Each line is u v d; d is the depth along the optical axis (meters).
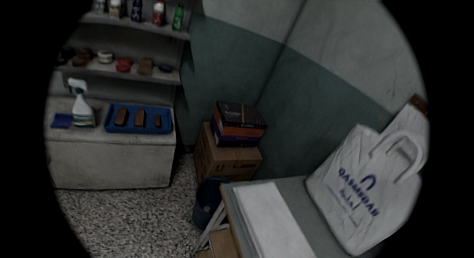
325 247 0.471
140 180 1.058
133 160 0.928
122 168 0.940
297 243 0.428
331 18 0.849
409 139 0.355
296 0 1.002
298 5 1.027
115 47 0.846
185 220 1.126
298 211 0.549
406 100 0.549
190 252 0.980
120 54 0.878
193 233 1.077
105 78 0.929
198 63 1.089
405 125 0.518
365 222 0.433
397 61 0.574
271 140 1.264
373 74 0.666
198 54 1.051
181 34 0.764
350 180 0.489
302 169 0.993
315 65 0.947
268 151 1.288
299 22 1.063
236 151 1.224
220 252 0.630
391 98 0.601
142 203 1.105
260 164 1.369
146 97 1.099
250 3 0.943
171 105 1.196
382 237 0.389
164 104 1.177
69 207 0.873
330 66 0.860
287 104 1.137
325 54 0.888
